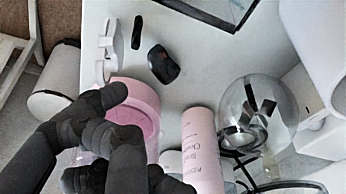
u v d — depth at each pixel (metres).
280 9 0.192
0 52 0.893
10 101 1.125
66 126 0.120
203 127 0.287
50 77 0.990
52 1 1.000
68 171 0.142
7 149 0.997
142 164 0.093
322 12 0.141
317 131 0.277
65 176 0.139
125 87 0.158
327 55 0.133
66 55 1.084
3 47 0.907
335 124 0.257
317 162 0.402
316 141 0.277
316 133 0.278
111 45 0.183
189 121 0.299
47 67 1.043
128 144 0.100
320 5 0.143
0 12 1.045
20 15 1.055
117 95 0.153
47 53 1.228
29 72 1.250
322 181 0.333
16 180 0.091
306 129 0.293
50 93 0.930
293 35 0.173
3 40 0.921
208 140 0.277
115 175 0.086
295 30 0.168
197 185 0.245
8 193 0.086
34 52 1.153
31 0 0.972
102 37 0.183
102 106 0.147
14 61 1.249
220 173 0.260
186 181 0.259
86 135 0.114
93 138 0.112
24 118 1.102
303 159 0.430
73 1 0.998
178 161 0.389
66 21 1.075
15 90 1.167
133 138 0.104
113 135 0.107
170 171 0.375
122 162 0.091
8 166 0.096
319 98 0.215
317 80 0.145
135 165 0.090
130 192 0.079
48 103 0.946
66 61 1.063
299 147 0.298
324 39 0.136
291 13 0.172
